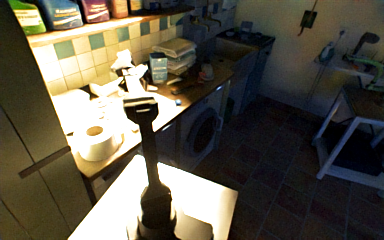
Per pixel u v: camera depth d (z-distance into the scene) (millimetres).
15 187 712
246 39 2494
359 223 1806
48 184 801
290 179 2086
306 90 2704
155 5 1437
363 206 1925
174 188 903
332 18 2243
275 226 1721
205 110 1761
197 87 1526
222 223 804
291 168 2194
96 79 1385
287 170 2172
